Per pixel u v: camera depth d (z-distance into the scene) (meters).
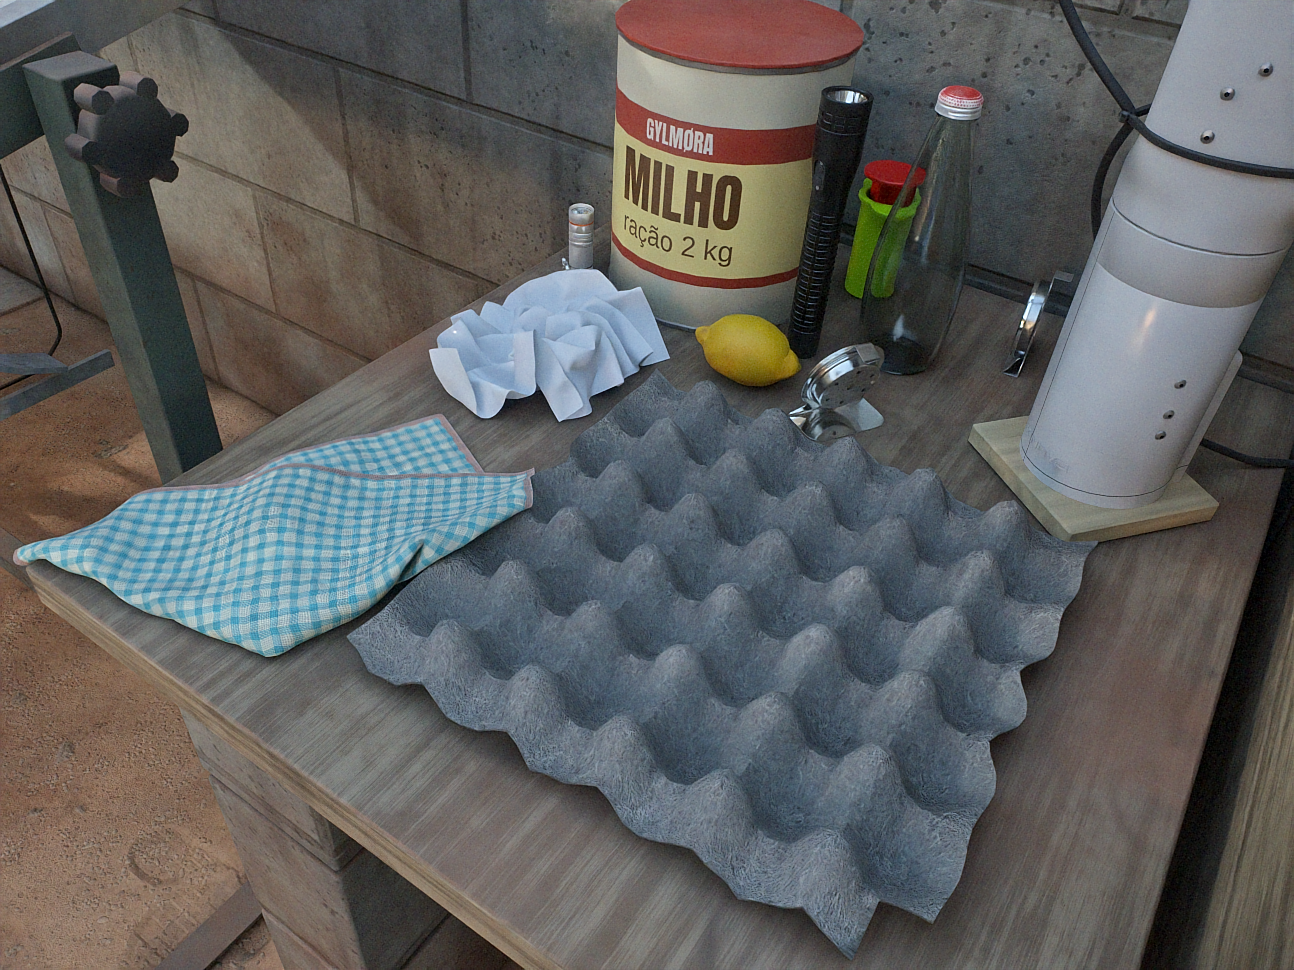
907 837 0.444
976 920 0.429
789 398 0.716
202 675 0.505
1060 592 0.559
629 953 0.411
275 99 1.258
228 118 1.333
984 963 0.415
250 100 1.287
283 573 0.536
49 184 1.712
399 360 0.726
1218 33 0.455
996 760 0.491
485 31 1.017
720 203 0.707
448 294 1.264
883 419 0.701
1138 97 0.717
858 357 0.662
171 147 0.580
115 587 0.534
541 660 0.516
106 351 0.678
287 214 1.369
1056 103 0.749
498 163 1.100
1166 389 0.560
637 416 0.671
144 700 1.242
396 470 0.630
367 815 0.452
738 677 0.515
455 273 1.235
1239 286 0.519
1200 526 0.633
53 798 1.135
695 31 0.687
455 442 0.656
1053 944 0.423
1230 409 0.734
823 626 0.491
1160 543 0.619
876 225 0.786
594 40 0.949
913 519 0.594
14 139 0.581
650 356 0.741
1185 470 0.636
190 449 0.718
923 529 0.596
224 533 0.567
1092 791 0.481
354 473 0.619
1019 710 0.491
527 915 0.420
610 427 0.639
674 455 0.616
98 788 1.148
